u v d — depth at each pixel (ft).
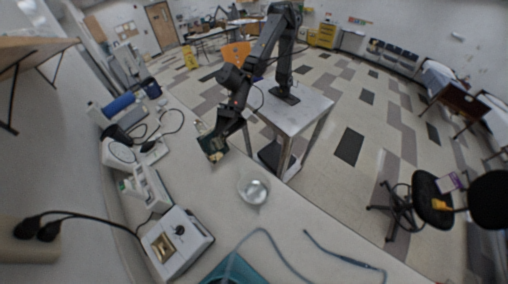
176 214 1.033
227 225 1.244
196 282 0.883
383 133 5.409
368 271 0.850
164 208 1.228
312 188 4.135
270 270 0.971
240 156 1.759
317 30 11.921
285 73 1.844
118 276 0.630
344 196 3.869
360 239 1.056
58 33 1.607
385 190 3.795
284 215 1.295
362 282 0.799
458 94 3.824
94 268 0.514
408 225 2.930
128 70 2.714
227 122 1.374
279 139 5.415
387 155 4.662
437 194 1.977
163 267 0.747
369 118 6.056
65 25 5.823
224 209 1.348
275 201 1.392
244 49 5.778
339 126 5.753
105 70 6.420
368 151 4.854
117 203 1.241
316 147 5.110
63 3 2.534
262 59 1.334
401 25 7.286
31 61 0.485
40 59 0.634
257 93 2.415
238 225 1.245
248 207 1.361
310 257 1.019
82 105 1.762
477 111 3.329
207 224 1.244
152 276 0.861
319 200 3.875
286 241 1.133
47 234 0.305
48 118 0.827
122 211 1.227
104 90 3.667
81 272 0.413
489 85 4.231
